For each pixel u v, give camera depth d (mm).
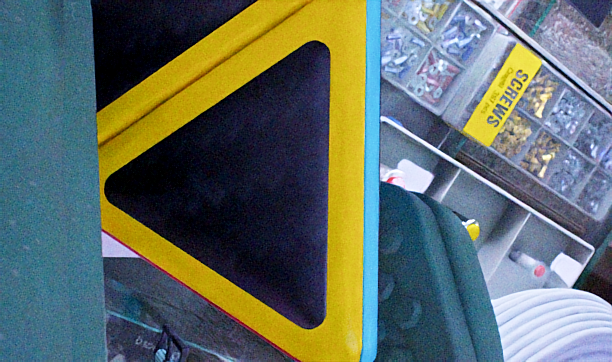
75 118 72
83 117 73
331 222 78
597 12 523
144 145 85
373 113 80
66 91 73
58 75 72
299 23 81
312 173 79
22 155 66
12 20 72
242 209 81
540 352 515
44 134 68
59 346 59
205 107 83
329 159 79
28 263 61
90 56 77
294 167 80
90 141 72
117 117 86
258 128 81
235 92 82
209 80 83
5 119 67
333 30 80
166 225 83
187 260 82
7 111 67
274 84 81
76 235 66
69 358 59
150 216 84
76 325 62
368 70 80
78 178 69
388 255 106
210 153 82
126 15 86
